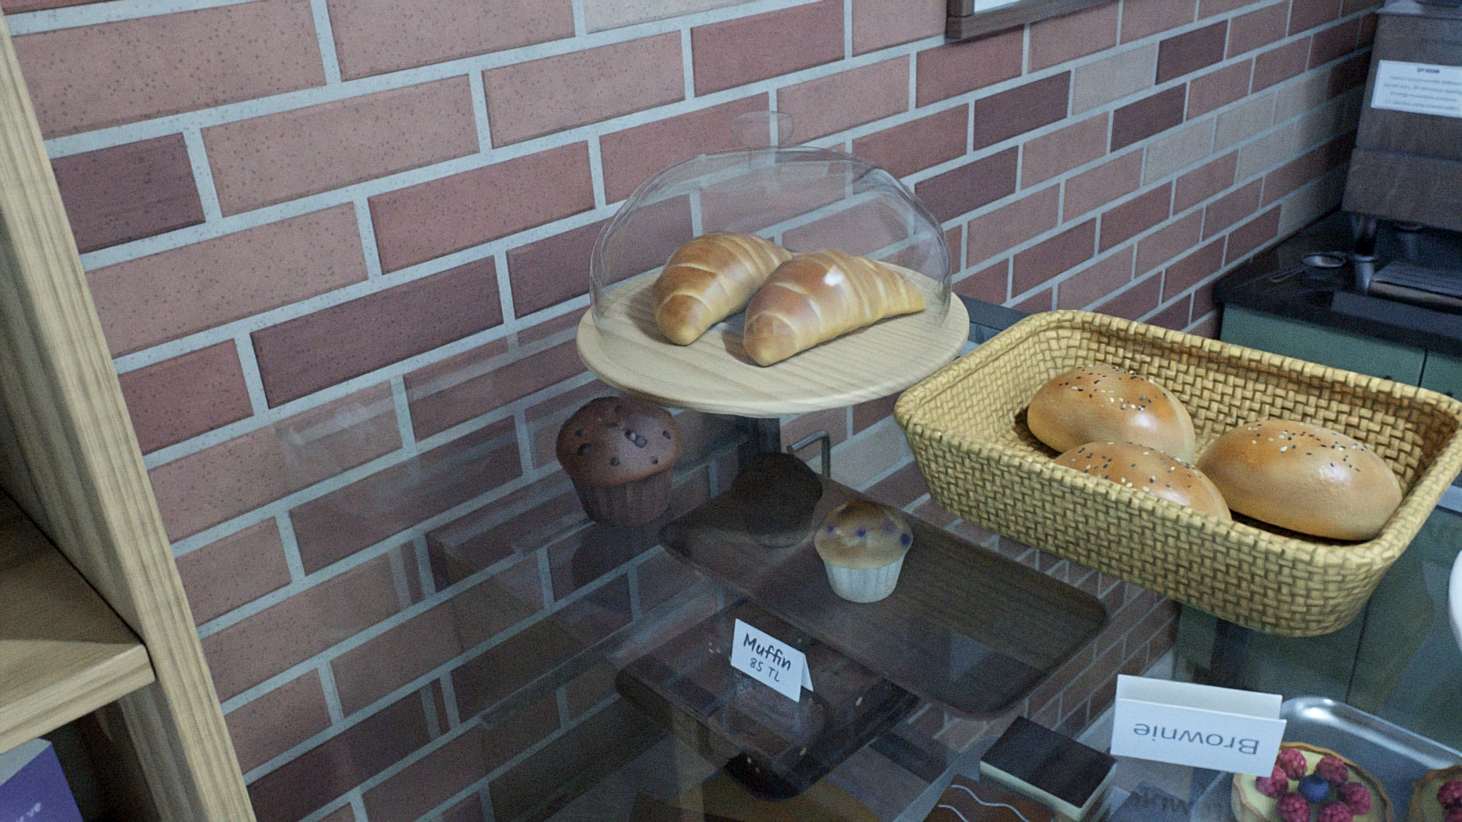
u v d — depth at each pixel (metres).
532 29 0.949
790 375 0.733
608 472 0.647
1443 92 1.896
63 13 0.719
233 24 0.787
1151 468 0.609
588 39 0.995
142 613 0.545
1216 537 0.538
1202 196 1.924
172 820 0.683
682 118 1.090
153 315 0.805
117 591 0.560
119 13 0.741
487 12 0.917
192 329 0.827
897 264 1.388
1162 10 1.657
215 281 0.828
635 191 1.075
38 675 0.536
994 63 1.410
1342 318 1.902
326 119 0.851
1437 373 1.847
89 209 0.758
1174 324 1.989
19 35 0.706
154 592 0.546
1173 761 0.492
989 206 1.496
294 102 0.835
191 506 0.863
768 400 0.703
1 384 0.587
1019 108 1.476
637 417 0.661
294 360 0.887
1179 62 1.735
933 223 1.417
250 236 0.836
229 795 0.605
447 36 0.899
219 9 0.779
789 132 1.195
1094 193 1.670
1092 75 1.574
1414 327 1.834
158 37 0.758
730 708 0.971
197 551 0.878
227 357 0.849
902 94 1.306
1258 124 1.997
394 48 0.872
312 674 0.981
